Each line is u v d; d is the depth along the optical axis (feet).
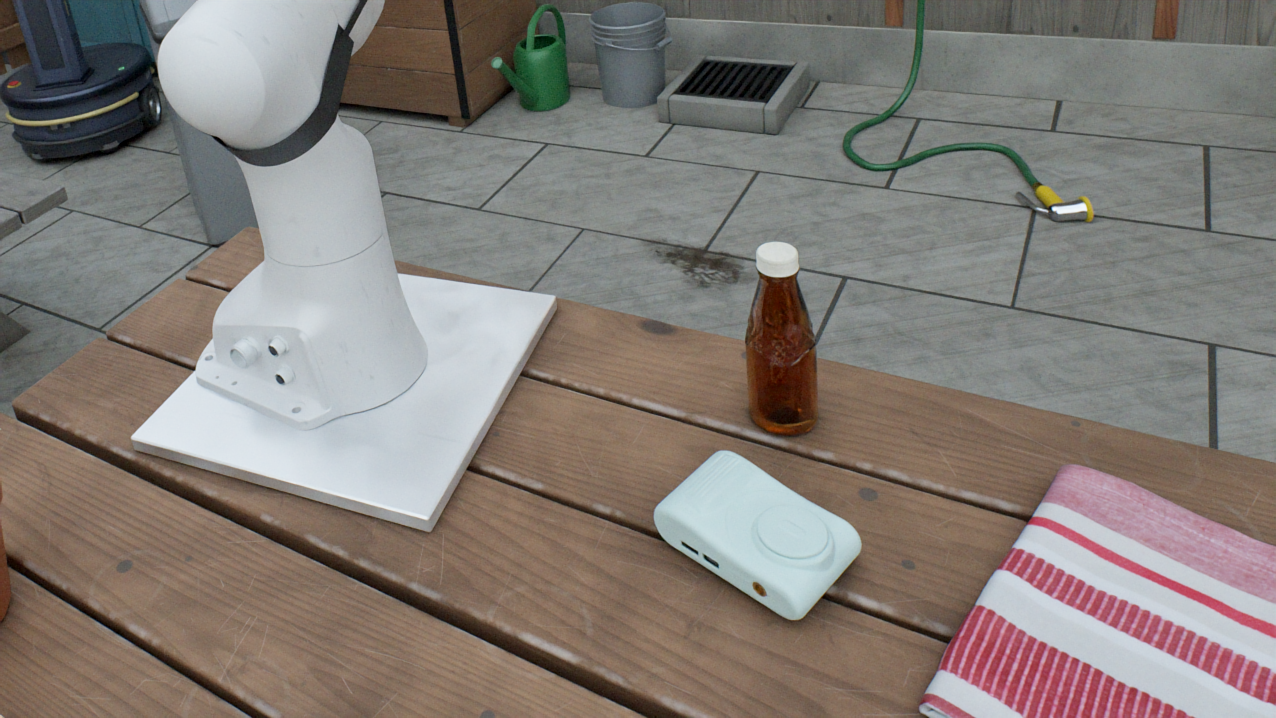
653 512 2.489
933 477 2.441
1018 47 9.053
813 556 2.157
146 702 2.247
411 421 2.866
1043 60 8.978
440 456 2.719
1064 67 8.903
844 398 2.730
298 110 2.565
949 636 2.083
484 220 8.821
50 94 11.250
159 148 11.547
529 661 2.256
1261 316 6.172
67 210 10.463
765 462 2.574
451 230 8.761
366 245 2.866
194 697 2.238
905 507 2.377
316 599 2.423
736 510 2.308
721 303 7.193
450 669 2.194
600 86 11.029
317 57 2.593
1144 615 2.005
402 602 2.379
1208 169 7.674
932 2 9.344
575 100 10.801
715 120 9.605
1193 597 2.025
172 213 9.980
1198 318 6.247
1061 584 2.091
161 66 2.494
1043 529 2.204
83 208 10.433
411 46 10.603
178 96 2.465
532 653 2.239
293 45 2.502
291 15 2.533
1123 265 6.824
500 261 8.181
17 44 14.453
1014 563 2.141
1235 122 8.201
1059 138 8.440
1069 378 5.978
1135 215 7.306
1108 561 2.125
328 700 2.176
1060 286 6.738
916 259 7.270
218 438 2.940
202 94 2.421
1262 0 7.955
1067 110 8.835
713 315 7.085
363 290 2.887
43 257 9.595
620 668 2.129
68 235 9.929
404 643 2.272
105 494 2.881
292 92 2.520
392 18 10.607
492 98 10.855
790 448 2.618
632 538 2.429
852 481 2.472
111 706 2.253
